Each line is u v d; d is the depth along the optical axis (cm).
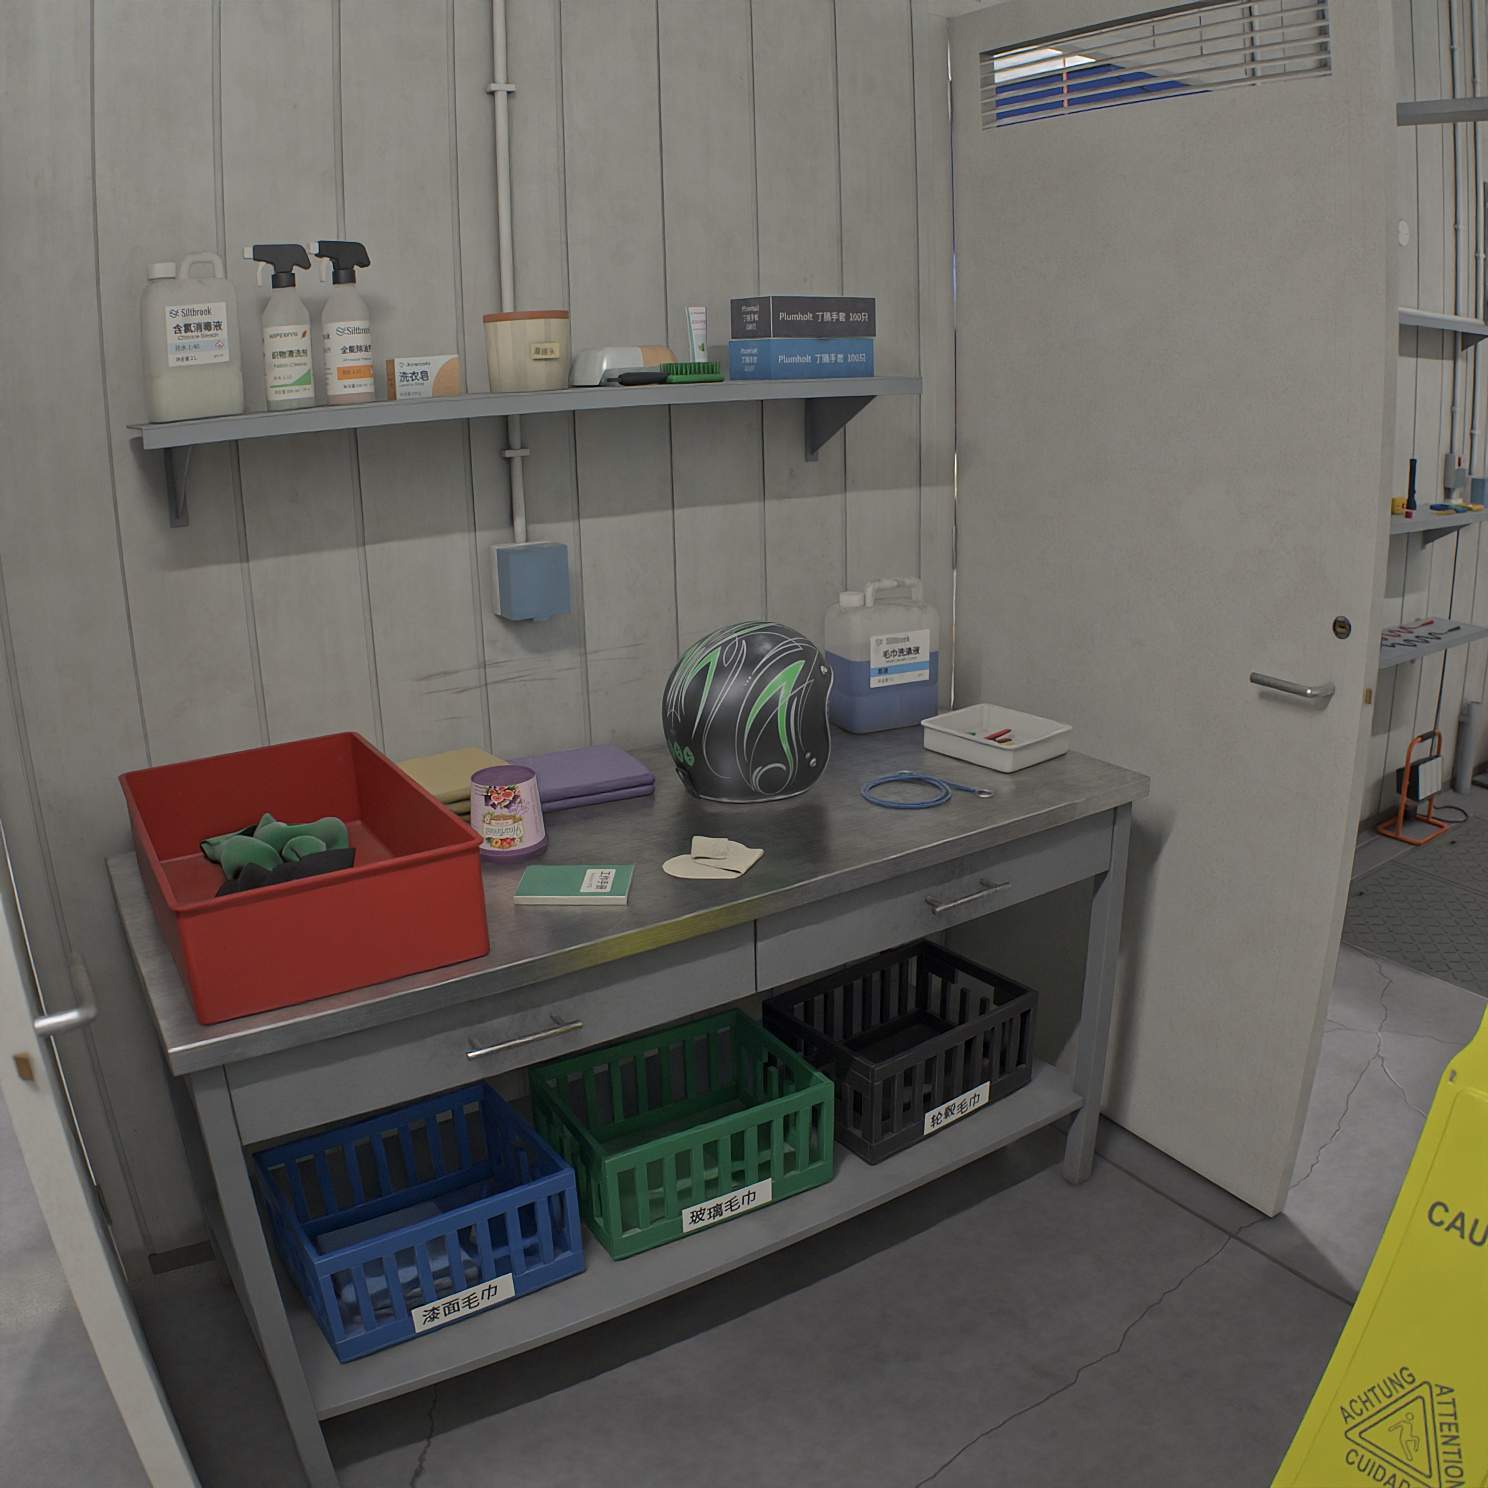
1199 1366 175.1
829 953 176.5
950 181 238.5
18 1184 223.6
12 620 168.5
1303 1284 190.0
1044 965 256.2
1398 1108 236.6
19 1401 166.3
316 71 172.2
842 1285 202.6
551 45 190.3
